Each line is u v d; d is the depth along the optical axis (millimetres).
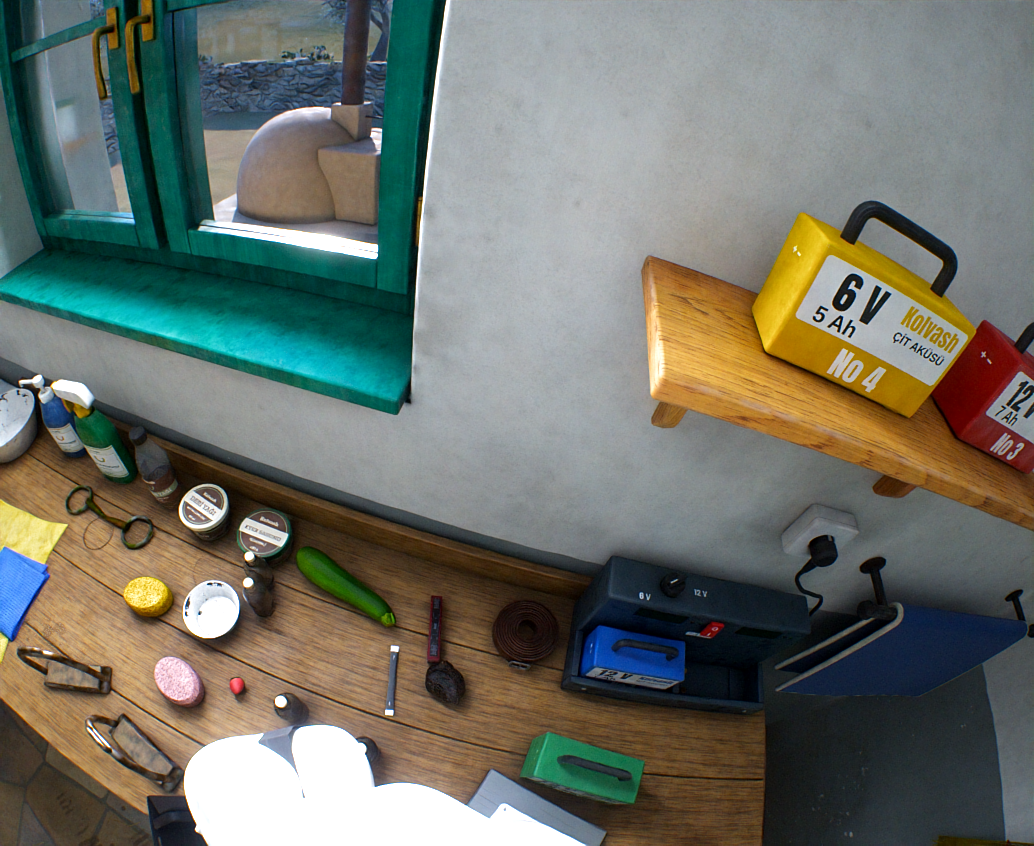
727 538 624
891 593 645
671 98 282
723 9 223
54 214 610
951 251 209
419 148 461
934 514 494
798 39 219
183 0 339
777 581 678
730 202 325
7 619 494
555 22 260
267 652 623
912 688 701
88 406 619
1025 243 235
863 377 270
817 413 256
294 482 779
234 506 787
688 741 617
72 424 723
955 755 582
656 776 574
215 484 801
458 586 766
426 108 435
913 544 546
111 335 619
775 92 254
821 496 525
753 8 215
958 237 266
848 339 258
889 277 220
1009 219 231
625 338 441
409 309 642
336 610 697
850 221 232
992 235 249
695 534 632
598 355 463
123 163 507
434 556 770
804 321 262
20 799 688
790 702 1143
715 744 614
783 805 1073
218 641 614
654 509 611
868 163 263
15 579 547
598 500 622
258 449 734
